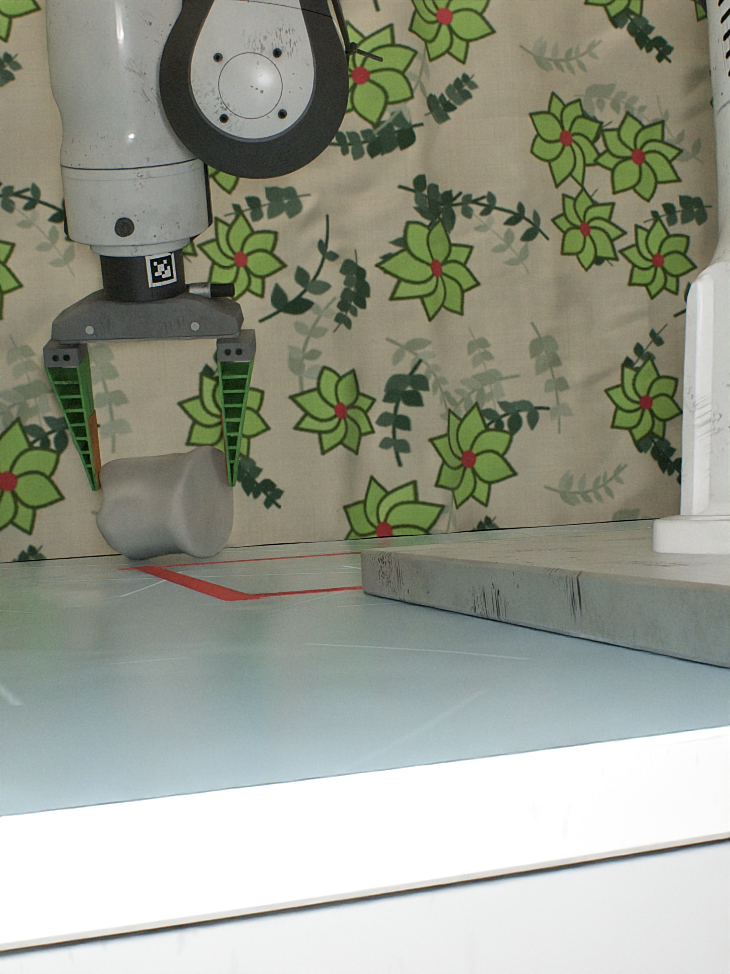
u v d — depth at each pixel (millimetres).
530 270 1097
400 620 398
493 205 1097
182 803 181
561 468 1108
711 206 1157
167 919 180
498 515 1103
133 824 179
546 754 199
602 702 236
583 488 1116
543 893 209
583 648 311
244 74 645
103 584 645
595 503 1121
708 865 218
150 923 180
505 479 1103
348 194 1058
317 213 1032
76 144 754
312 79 653
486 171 1097
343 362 1044
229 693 271
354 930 199
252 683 283
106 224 761
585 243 1129
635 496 1138
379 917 200
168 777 192
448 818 193
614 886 213
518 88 1096
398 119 1060
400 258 1062
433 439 1059
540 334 1099
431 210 1071
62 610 501
